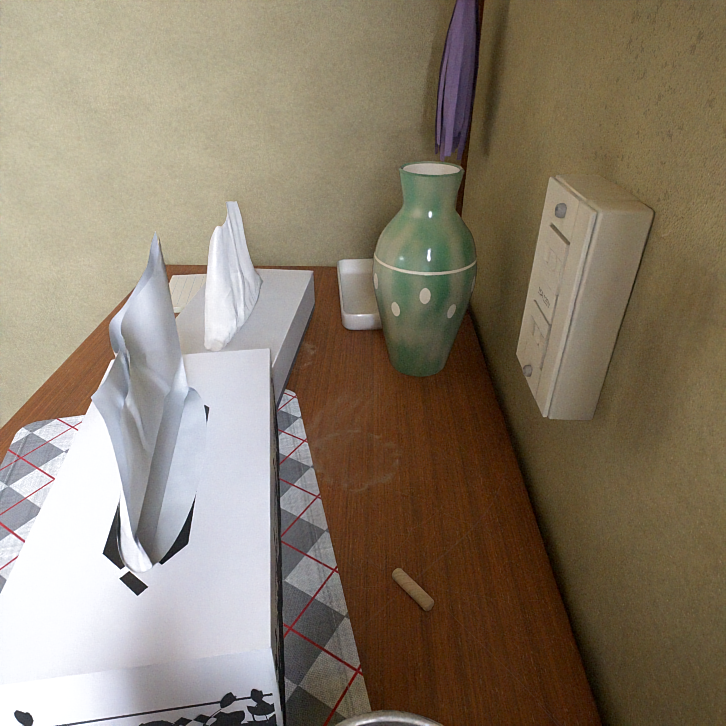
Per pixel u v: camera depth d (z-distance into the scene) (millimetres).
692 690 205
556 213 274
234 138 727
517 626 302
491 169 574
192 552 241
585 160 318
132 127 724
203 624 212
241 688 216
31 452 420
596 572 293
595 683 291
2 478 396
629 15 265
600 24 300
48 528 253
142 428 241
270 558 239
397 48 664
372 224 786
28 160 752
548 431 376
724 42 192
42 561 237
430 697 270
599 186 272
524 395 436
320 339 581
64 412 471
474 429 450
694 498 205
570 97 344
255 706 225
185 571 233
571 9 345
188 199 774
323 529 355
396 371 527
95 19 658
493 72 573
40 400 486
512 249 482
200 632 209
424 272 441
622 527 263
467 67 525
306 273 598
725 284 189
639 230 241
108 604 219
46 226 804
